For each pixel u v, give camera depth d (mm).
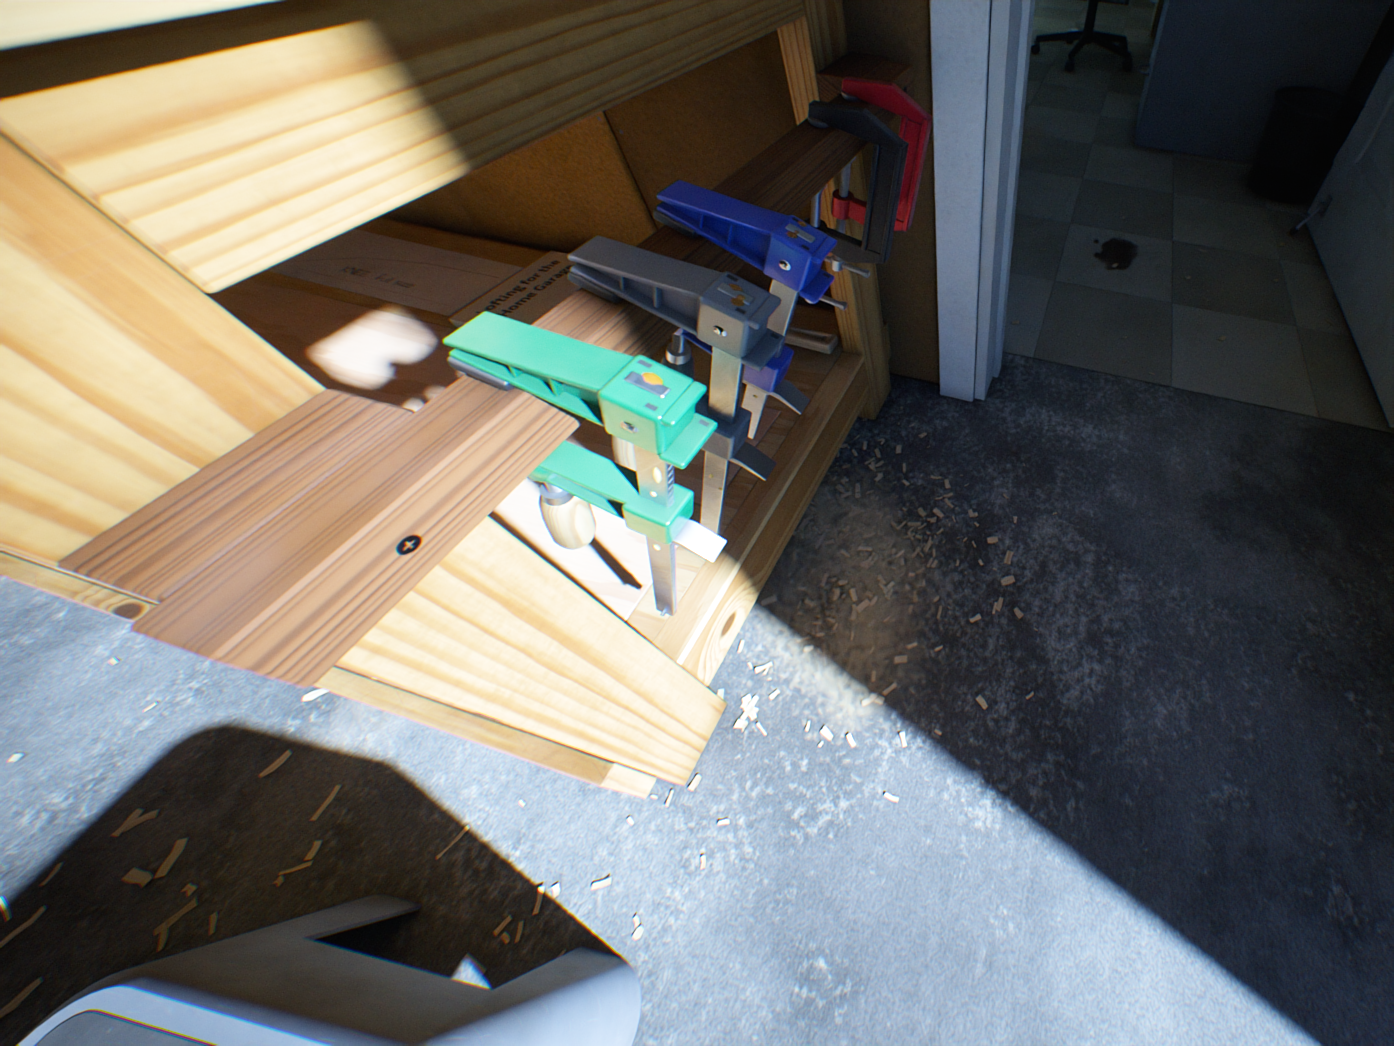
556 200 976
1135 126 2157
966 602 798
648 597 607
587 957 521
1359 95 1931
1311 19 1644
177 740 634
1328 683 748
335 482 215
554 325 285
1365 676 757
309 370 806
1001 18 604
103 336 188
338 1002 387
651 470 298
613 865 581
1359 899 595
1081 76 2564
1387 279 1178
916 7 616
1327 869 611
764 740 666
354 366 817
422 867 571
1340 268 1391
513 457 253
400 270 986
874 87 517
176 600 181
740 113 764
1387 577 864
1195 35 1743
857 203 616
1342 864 615
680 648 572
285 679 189
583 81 336
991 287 875
